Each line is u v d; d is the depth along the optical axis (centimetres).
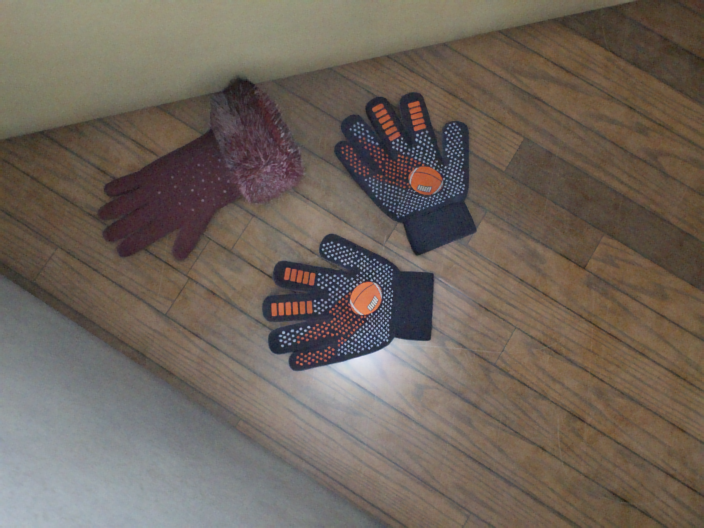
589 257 77.4
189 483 47.9
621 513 73.1
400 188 76.7
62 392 50.1
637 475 73.8
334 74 80.6
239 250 77.4
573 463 73.9
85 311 76.2
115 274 76.9
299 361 74.0
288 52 74.4
